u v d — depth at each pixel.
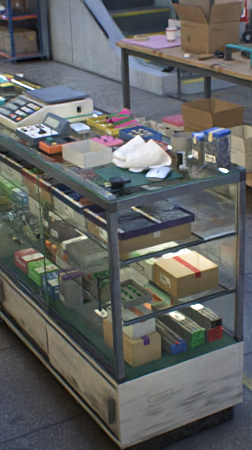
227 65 4.630
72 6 9.000
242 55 4.892
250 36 5.272
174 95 7.625
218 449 2.734
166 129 5.789
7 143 2.981
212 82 8.178
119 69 8.352
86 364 2.776
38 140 2.862
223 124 5.054
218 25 4.887
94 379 2.740
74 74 8.882
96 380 2.726
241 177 2.544
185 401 2.724
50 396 3.071
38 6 9.533
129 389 2.582
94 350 2.722
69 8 9.074
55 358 3.046
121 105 7.432
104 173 2.547
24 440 2.825
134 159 2.549
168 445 2.765
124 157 2.637
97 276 2.457
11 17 9.409
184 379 2.690
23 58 9.572
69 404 3.017
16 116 3.102
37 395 3.081
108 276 2.475
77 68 9.200
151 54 5.217
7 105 3.237
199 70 4.832
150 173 2.468
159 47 5.234
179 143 2.666
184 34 5.100
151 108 7.276
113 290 2.431
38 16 9.571
